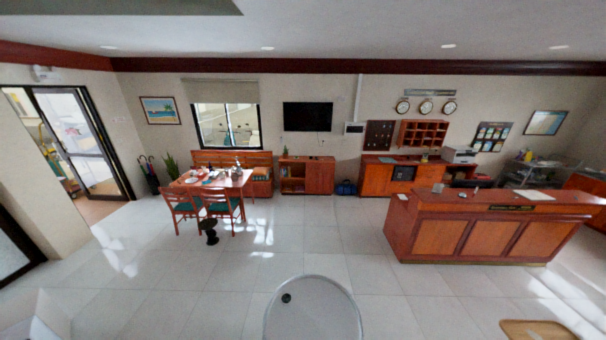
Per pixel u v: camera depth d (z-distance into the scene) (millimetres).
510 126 3732
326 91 3523
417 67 3306
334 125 3797
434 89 3464
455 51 2549
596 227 3209
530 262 2522
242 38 1989
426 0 1105
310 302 1289
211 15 1370
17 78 2283
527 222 2214
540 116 3645
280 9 1251
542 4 1138
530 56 2855
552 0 1086
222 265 2529
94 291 2191
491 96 3511
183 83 3492
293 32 1761
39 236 2395
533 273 2455
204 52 2792
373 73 3360
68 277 2349
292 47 2402
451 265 2559
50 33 1854
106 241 2903
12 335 1365
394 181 3879
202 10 1358
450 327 1889
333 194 4259
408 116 3695
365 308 2048
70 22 1534
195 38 2004
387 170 3781
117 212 3578
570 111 3602
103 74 3256
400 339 1795
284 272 2441
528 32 1686
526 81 3392
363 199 4076
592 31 1636
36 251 2465
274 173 4295
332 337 1108
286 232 3121
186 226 3234
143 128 3889
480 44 2146
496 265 2558
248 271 2450
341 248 2817
